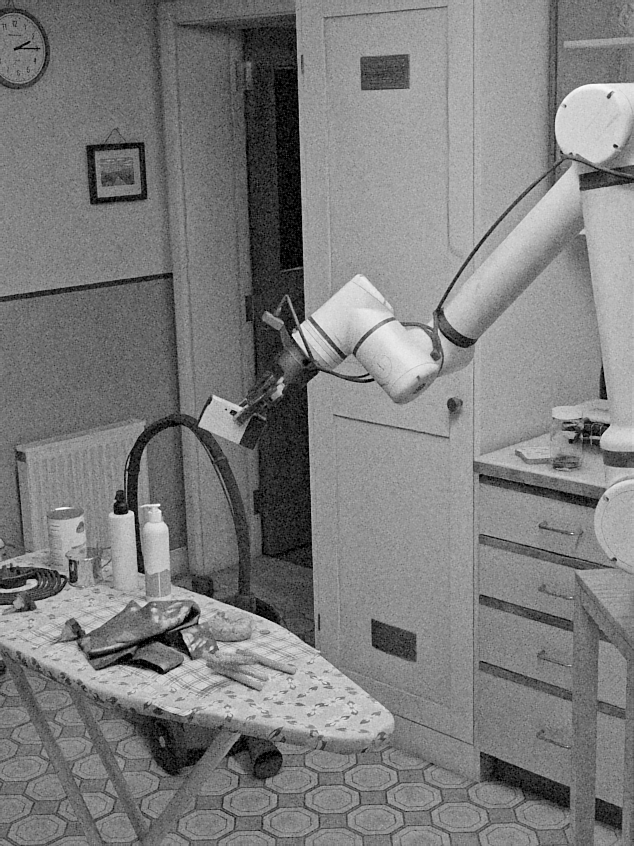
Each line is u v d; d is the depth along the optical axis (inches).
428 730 140.14
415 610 138.53
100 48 176.77
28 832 129.55
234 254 193.40
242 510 135.61
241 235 193.20
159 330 191.08
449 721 137.67
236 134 189.67
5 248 170.85
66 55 173.15
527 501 123.93
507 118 123.27
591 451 127.35
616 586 91.82
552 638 124.91
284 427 203.44
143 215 185.98
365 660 145.40
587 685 95.78
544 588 124.45
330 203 136.09
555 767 127.65
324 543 146.05
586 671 95.51
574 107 76.53
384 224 131.43
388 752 143.32
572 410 120.10
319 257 138.24
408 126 126.92
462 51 120.41
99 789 137.34
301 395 205.54
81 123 176.36
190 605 86.58
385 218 131.19
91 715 99.05
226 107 188.21
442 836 126.69
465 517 130.78
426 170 126.38
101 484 183.45
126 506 95.50
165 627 85.38
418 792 134.86
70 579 97.80
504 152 123.70
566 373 136.63
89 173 177.90
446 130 123.79
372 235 132.84
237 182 191.14
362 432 139.08
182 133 183.29
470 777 137.09
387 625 141.69
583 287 136.54
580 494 118.39
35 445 175.19
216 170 188.60
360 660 145.98
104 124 179.02
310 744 74.22
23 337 174.78
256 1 167.44
